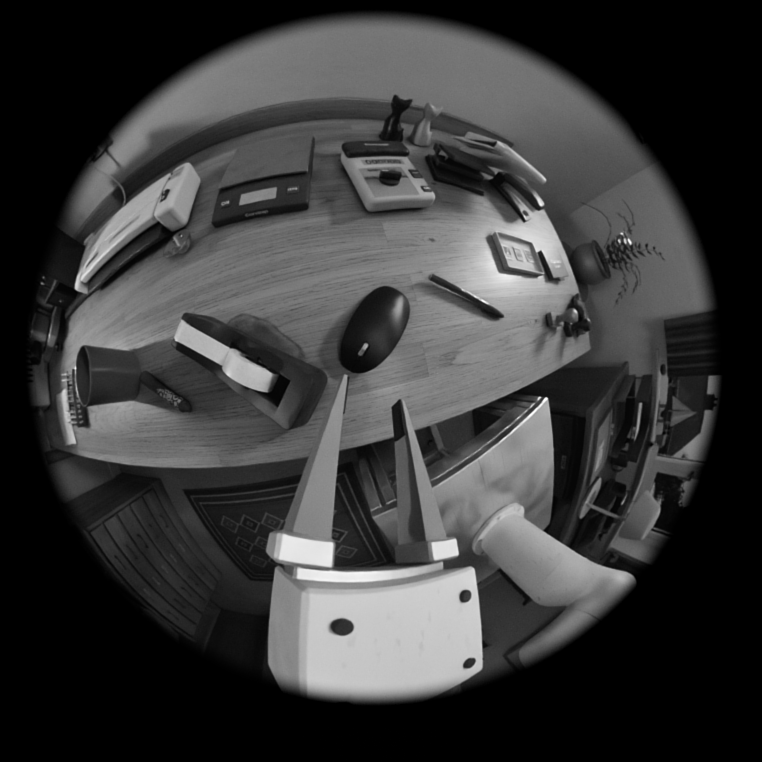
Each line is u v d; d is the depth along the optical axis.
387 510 0.211
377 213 0.240
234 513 0.790
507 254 0.274
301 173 0.200
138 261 0.163
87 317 0.119
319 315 0.219
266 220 0.212
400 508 0.091
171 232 0.175
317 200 0.226
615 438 0.398
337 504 0.913
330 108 0.210
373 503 0.234
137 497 0.422
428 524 0.073
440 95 0.182
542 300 0.291
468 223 0.269
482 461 0.236
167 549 0.393
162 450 0.165
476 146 0.219
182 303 0.186
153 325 0.173
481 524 0.233
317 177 0.228
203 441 0.183
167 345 0.179
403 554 0.068
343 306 0.225
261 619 0.584
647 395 0.247
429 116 0.193
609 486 0.375
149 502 0.491
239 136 0.202
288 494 0.870
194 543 0.652
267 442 0.200
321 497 0.064
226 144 0.196
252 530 0.799
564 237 0.716
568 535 0.345
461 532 0.226
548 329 0.290
